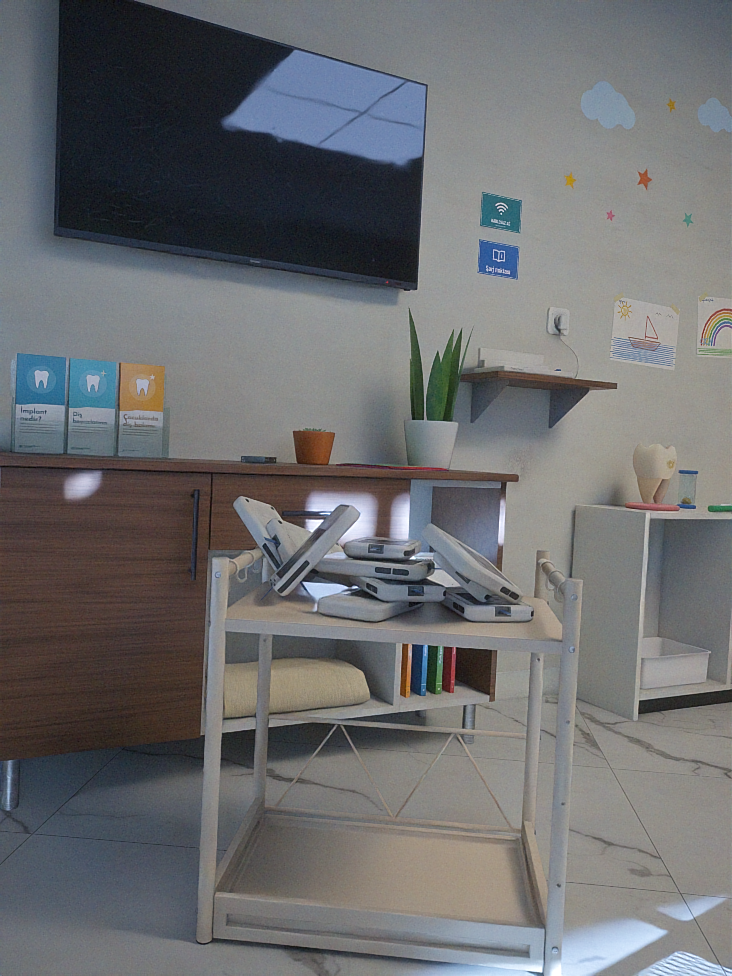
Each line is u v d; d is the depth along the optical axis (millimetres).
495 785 1983
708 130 2957
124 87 2000
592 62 2707
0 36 1932
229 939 1320
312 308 2319
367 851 1578
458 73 2485
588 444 2797
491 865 1548
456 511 2389
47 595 1691
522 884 1486
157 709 1807
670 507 2630
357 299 2379
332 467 1963
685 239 2940
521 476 2679
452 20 2465
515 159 2595
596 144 2735
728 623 2705
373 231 2320
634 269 2842
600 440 2820
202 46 2078
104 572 1739
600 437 2819
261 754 1668
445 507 2439
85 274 2044
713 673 2751
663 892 1531
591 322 2771
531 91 2607
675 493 2992
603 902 1485
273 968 1253
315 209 2238
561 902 1248
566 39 2655
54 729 1713
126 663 1771
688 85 2901
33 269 1991
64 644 1712
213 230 2117
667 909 1474
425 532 1318
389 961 1283
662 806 1912
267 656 1661
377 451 2438
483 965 1269
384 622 1310
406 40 2401
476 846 1620
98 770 1961
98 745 1755
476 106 2520
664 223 2891
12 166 1958
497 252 2585
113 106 1991
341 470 1955
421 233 2461
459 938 1283
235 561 1350
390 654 2116
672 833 1776
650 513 2512
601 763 2163
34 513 1671
